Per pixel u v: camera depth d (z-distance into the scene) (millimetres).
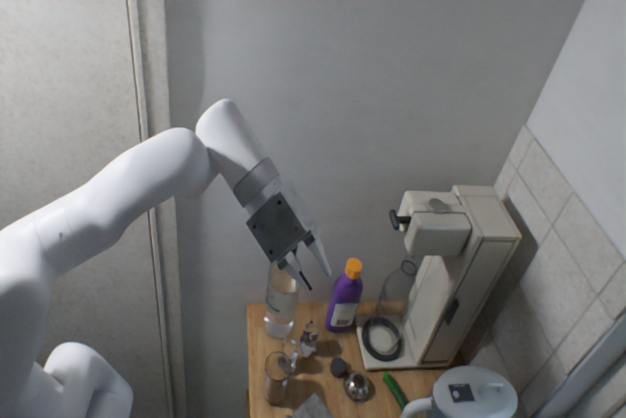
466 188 999
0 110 815
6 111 818
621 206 764
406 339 1223
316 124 927
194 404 1522
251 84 853
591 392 906
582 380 881
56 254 606
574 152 866
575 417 945
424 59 873
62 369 783
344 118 928
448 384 883
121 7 740
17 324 557
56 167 902
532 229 968
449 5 815
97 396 859
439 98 931
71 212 608
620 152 767
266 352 1151
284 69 844
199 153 604
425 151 1010
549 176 921
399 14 812
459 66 893
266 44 811
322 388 1112
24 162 885
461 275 972
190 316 1240
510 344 1034
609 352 826
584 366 846
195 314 1238
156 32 756
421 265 1150
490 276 989
